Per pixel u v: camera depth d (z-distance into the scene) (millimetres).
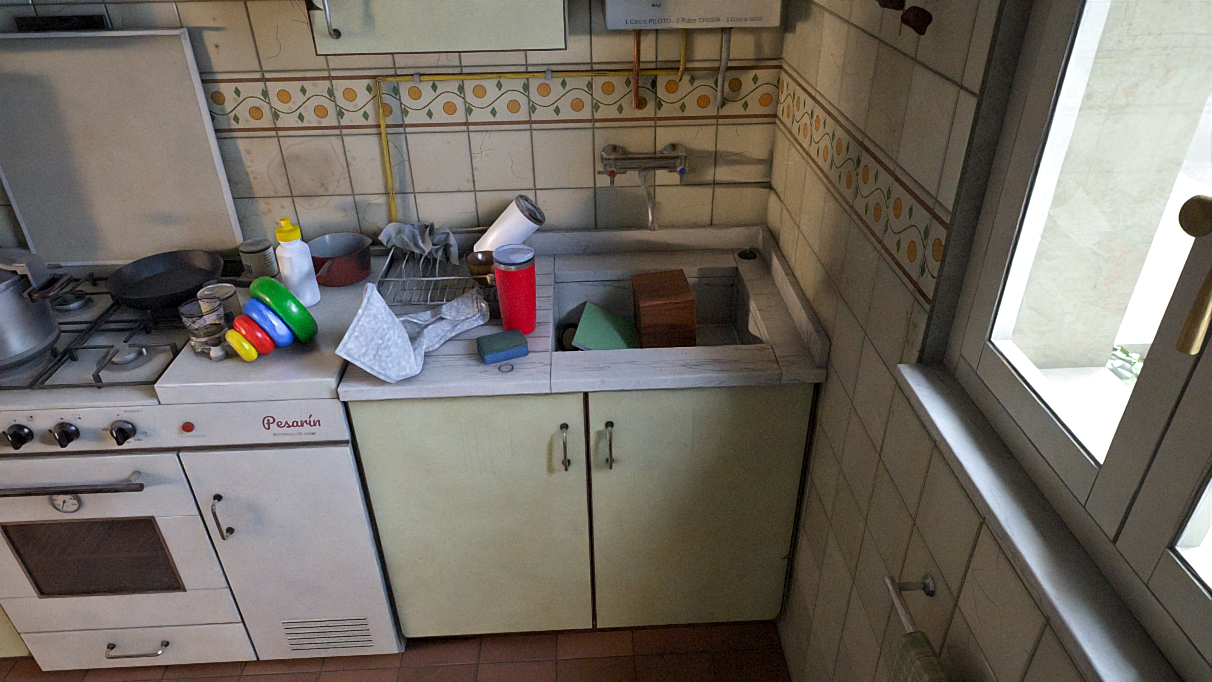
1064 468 852
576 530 1784
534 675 1972
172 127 1805
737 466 1706
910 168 1133
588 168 1932
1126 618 753
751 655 2013
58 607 1812
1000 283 969
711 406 1617
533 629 1956
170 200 1890
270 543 1739
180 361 1585
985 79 927
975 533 980
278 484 1651
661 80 1829
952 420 1020
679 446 1669
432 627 1934
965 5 958
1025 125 902
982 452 965
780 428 1656
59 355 1648
